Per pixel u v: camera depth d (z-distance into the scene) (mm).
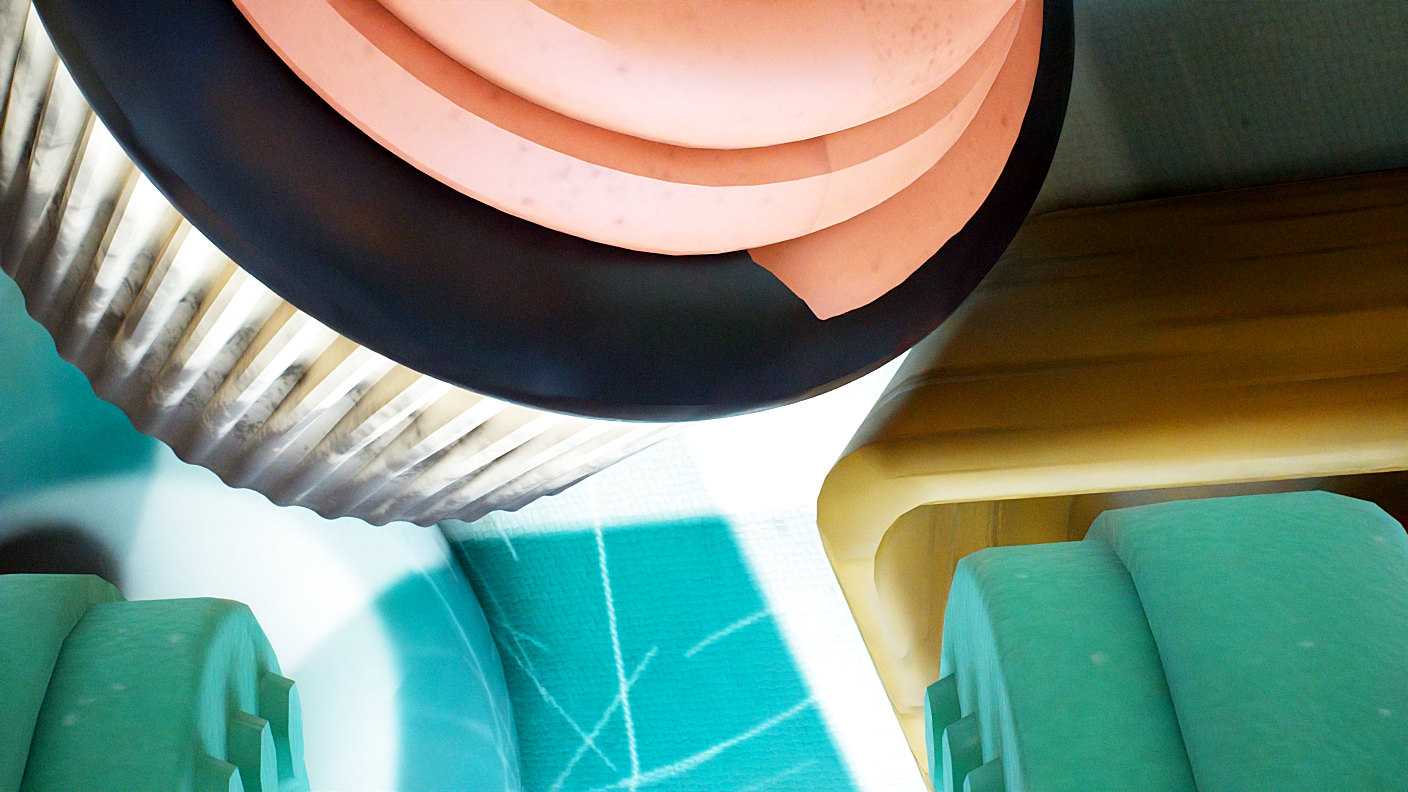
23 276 160
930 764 68
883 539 172
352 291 131
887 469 167
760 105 130
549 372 134
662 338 136
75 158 146
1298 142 179
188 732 56
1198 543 59
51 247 152
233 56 130
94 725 56
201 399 155
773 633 227
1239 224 174
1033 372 168
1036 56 155
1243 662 55
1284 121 179
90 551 201
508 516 232
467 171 130
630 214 132
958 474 165
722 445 217
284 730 65
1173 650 55
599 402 136
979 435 164
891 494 168
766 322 139
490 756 231
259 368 145
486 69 128
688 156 132
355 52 128
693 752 241
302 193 130
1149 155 185
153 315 147
